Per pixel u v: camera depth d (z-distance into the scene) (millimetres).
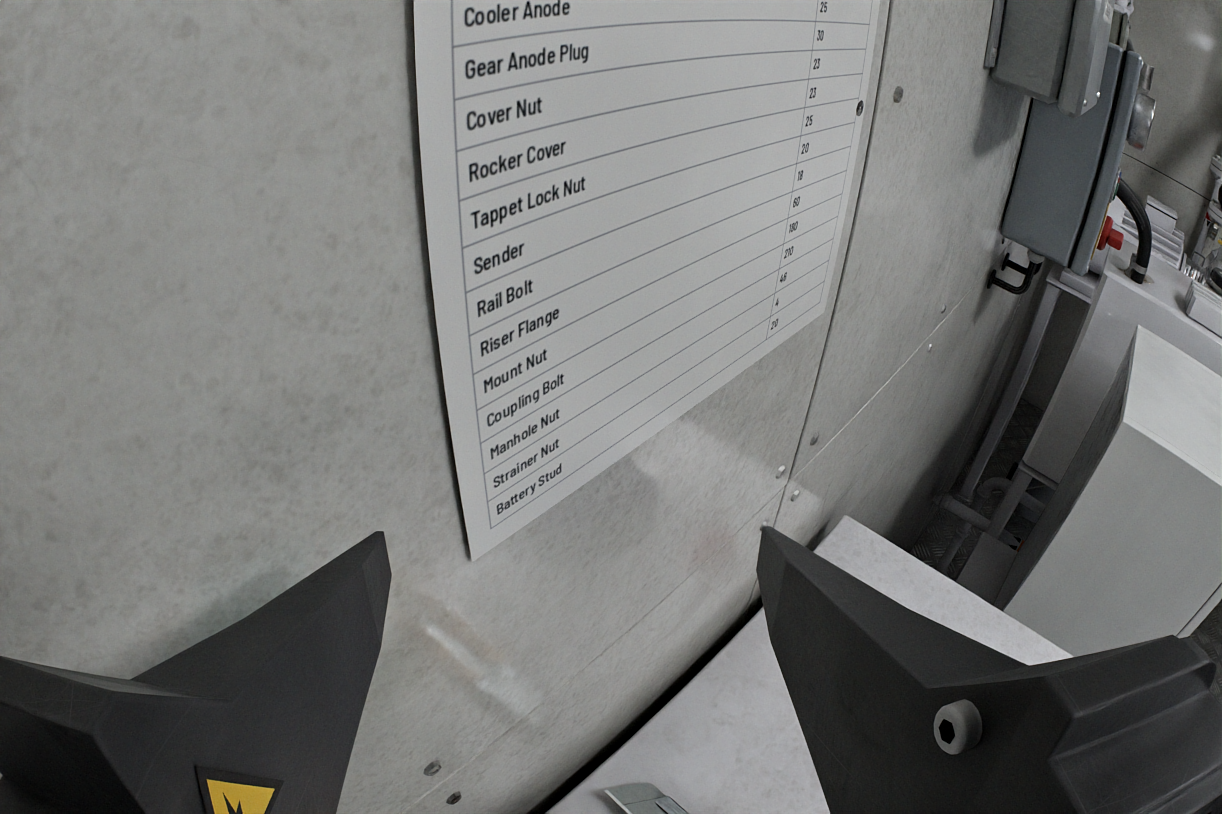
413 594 193
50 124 67
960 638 80
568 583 264
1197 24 1151
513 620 245
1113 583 669
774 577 116
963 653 77
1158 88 1381
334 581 99
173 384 108
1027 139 582
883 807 77
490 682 256
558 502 230
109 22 67
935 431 921
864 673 85
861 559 535
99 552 106
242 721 67
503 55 126
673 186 191
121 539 110
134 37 72
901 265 407
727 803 376
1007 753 54
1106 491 641
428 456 172
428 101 120
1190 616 587
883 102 278
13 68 57
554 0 127
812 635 101
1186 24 1183
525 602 246
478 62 123
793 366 336
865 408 500
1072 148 547
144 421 105
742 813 370
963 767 62
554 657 289
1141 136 497
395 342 147
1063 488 886
